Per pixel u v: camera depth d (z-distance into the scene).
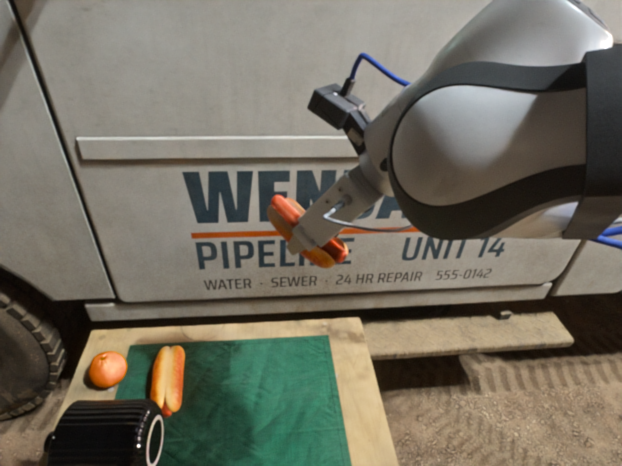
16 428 1.395
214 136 0.837
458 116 0.204
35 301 1.165
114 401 0.554
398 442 1.413
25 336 1.151
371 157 0.365
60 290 1.056
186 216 0.950
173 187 0.900
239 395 0.671
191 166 0.874
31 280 1.026
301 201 0.957
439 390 1.582
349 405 0.666
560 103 0.179
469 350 1.269
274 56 0.754
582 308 1.966
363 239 1.049
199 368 0.708
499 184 0.196
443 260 1.126
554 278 1.228
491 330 1.318
